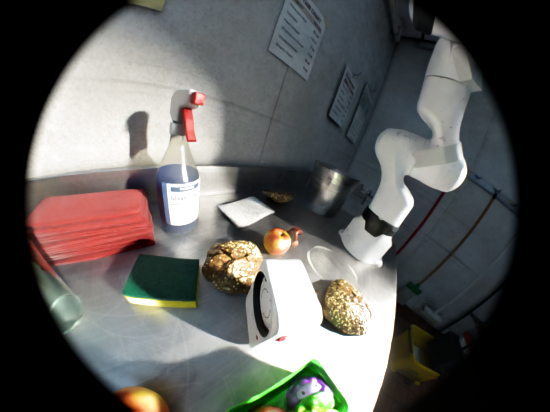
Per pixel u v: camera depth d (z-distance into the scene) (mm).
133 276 131
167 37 148
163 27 130
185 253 229
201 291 183
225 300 184
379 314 214
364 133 1162
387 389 419
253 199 469
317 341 159
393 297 259
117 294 120
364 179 1250
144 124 223
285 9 218
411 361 413
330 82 515
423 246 902
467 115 482
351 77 560
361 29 400
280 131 508
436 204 766
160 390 61
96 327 74
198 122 306
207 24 171
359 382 104
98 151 177
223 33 203
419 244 928
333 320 180
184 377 83
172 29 142
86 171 163
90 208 138
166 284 145
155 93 204
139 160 254
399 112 888
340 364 130
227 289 189
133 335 94
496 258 378
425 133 778
